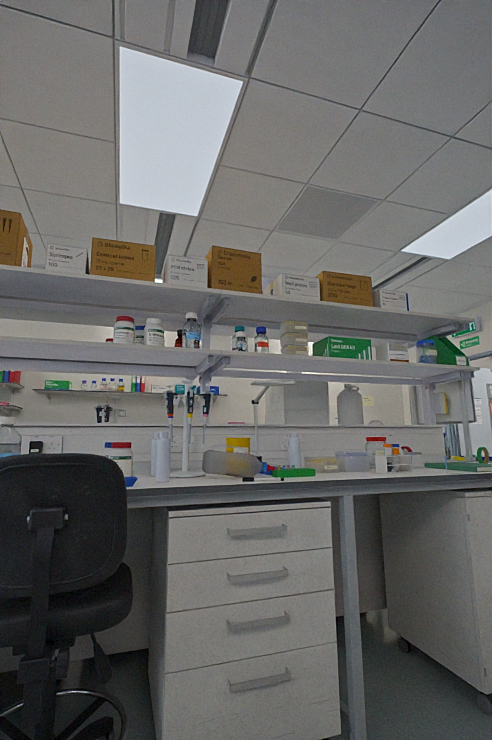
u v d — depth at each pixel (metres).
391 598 1.949
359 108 1.951
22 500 0.972
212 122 2.031
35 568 0.917
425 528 1.757
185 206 2.758
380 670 1.745
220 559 1.233
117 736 1.367
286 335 1.935
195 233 3.115
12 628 0.929
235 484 1.235
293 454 1.594
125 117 1.995
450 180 2.499
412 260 3.617
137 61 1.701
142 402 4.902
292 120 2.020
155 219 2.913
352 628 1.302
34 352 1.701
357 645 1.297
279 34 1.591
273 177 2.461
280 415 2.498
